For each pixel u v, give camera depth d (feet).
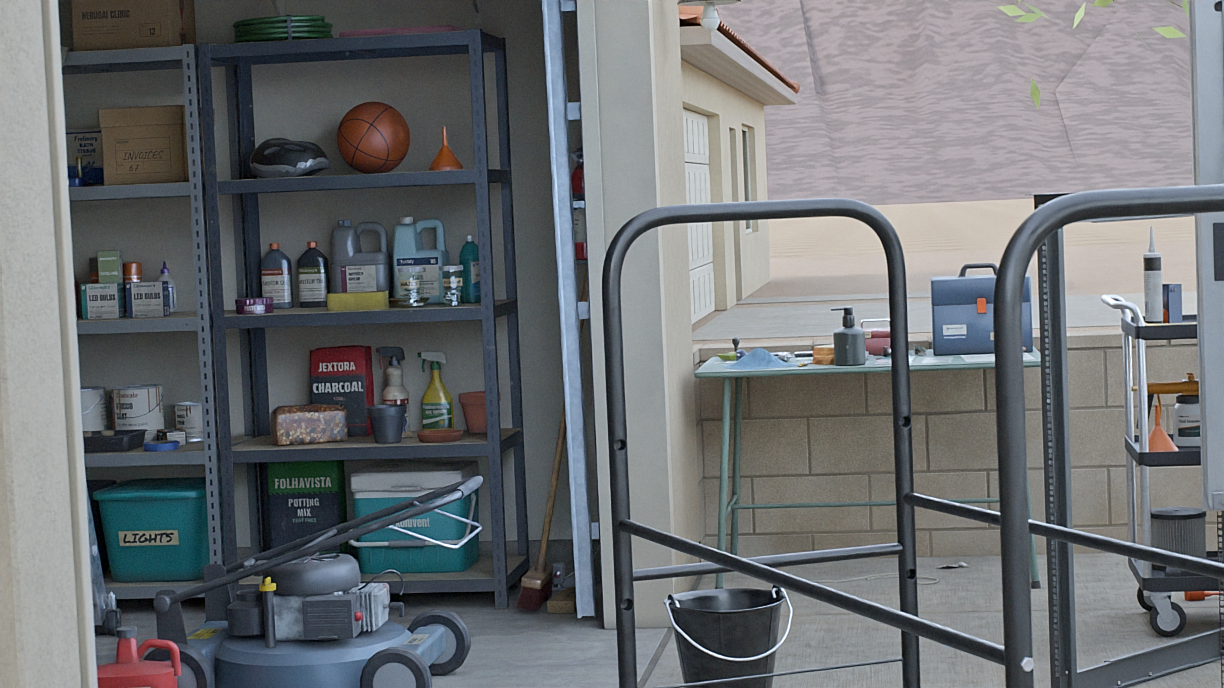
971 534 25.952
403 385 25.350
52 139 6.617
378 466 24.912
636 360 22.273
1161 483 25.633
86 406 25.209
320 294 25.091
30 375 6.398
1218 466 15.544
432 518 24.277
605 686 19.841
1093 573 24.431
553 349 25.102
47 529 6.483
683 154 25.294
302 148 24.652
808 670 11.758
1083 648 20.562
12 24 6.357
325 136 25.274
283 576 19.492
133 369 25.745
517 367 25.148
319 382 24.970
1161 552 9.653
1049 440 18.121
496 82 24.963
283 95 25.305
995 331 7.623
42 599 6.428
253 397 25.566
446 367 25.273
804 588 9.262
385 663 18.885
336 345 25.419
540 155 24.975
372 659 18.893
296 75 25.270
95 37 24.232
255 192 25.393
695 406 25.663
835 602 8.987
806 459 26.137
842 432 26.063
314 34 24.104
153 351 25.700
